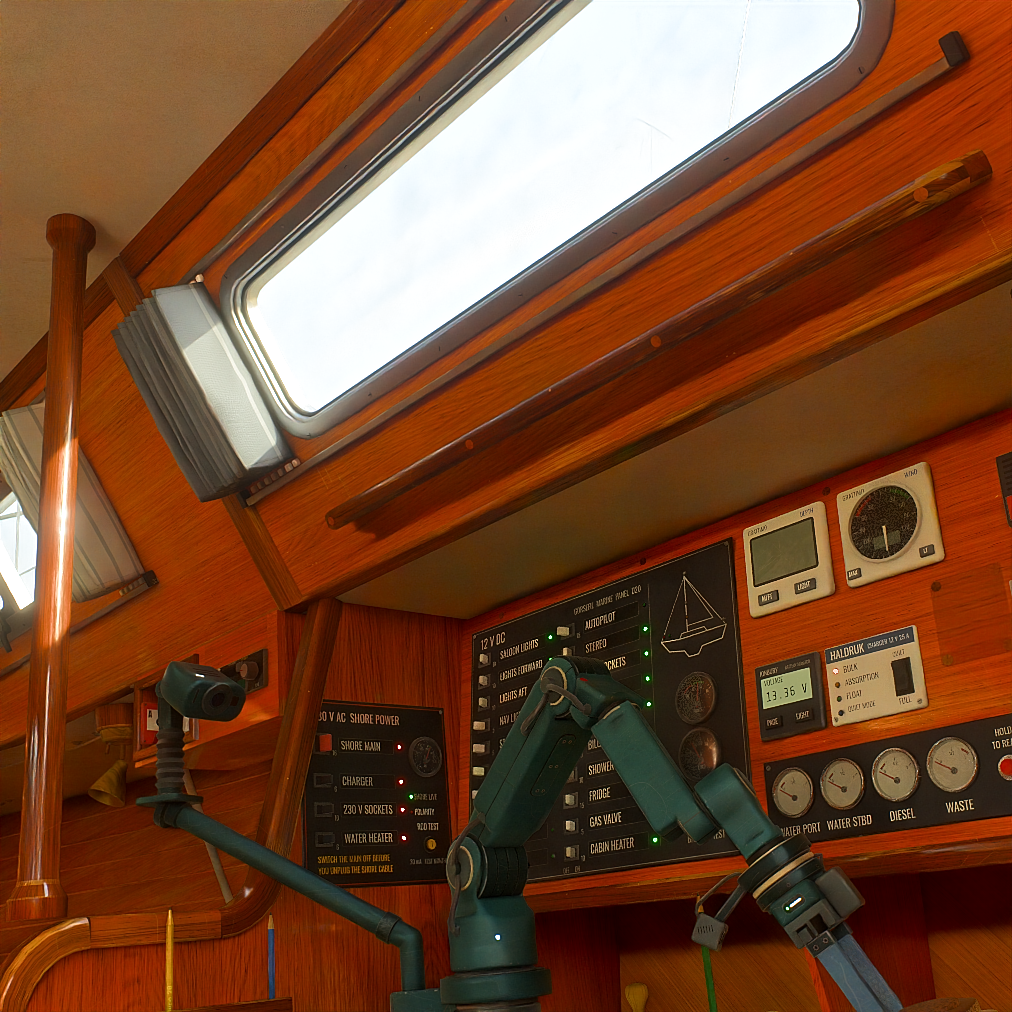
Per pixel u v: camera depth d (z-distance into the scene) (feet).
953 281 2.931
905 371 3.389
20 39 3.936
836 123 2.980
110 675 6.345
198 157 4.443
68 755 8.093
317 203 4.162
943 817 3.442
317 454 4.604
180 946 4.162
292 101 4.065
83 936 3.913
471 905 3.864
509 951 3.772
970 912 4.330
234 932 4.272
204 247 4.643
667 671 4.443
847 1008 3.967
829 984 3.942
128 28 3.887
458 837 3.894
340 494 4.660
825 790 3.764
